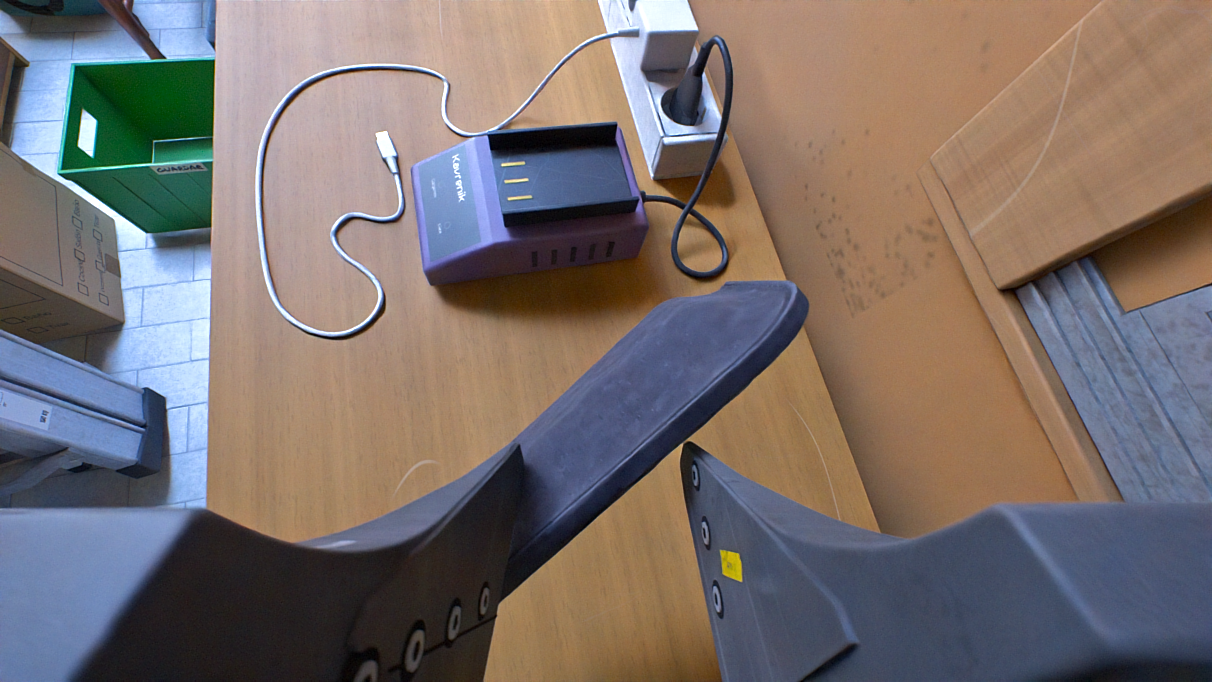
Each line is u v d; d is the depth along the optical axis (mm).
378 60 399
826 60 341
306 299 325
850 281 355
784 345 120
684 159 379
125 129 1076
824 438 343
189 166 937
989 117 229
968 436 283
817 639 62
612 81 426
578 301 352
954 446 293
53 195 946
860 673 54
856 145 328
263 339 313
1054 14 207
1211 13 156
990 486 274
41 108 1163
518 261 329
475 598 101
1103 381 210
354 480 293
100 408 844
